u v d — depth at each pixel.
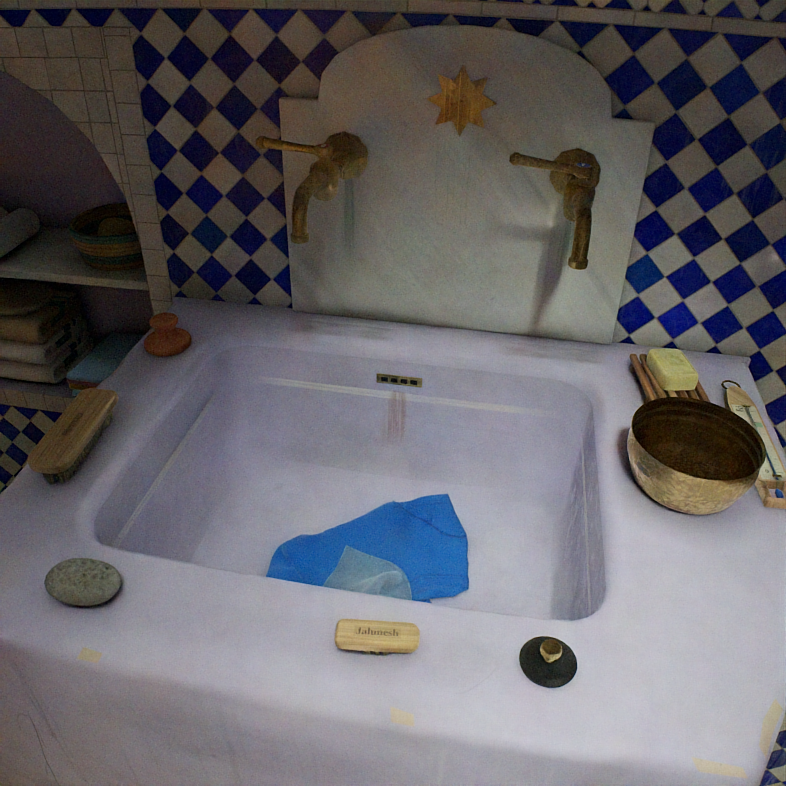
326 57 0.977
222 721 0.656
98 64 1.038
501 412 1.131
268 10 0.954
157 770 0.751
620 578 0.735
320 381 1.163
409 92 0.968
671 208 1.006
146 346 1.085
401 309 1.164
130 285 1.263
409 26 0.934
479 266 1.096
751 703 0.609
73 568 0.688
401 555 1.065
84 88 1.064
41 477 0.847
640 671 0.639
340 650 0.657
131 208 1.168
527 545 1.101
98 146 1.115
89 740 0.742
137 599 0.699
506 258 1.080
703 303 1.077
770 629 0.676
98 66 1.040
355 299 1.170
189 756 0.715
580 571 0.917
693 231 1.018
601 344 1.135
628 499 0.834
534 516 1.154
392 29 0.940
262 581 0.725
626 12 0.876
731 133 0.932
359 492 1.198
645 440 0.899
